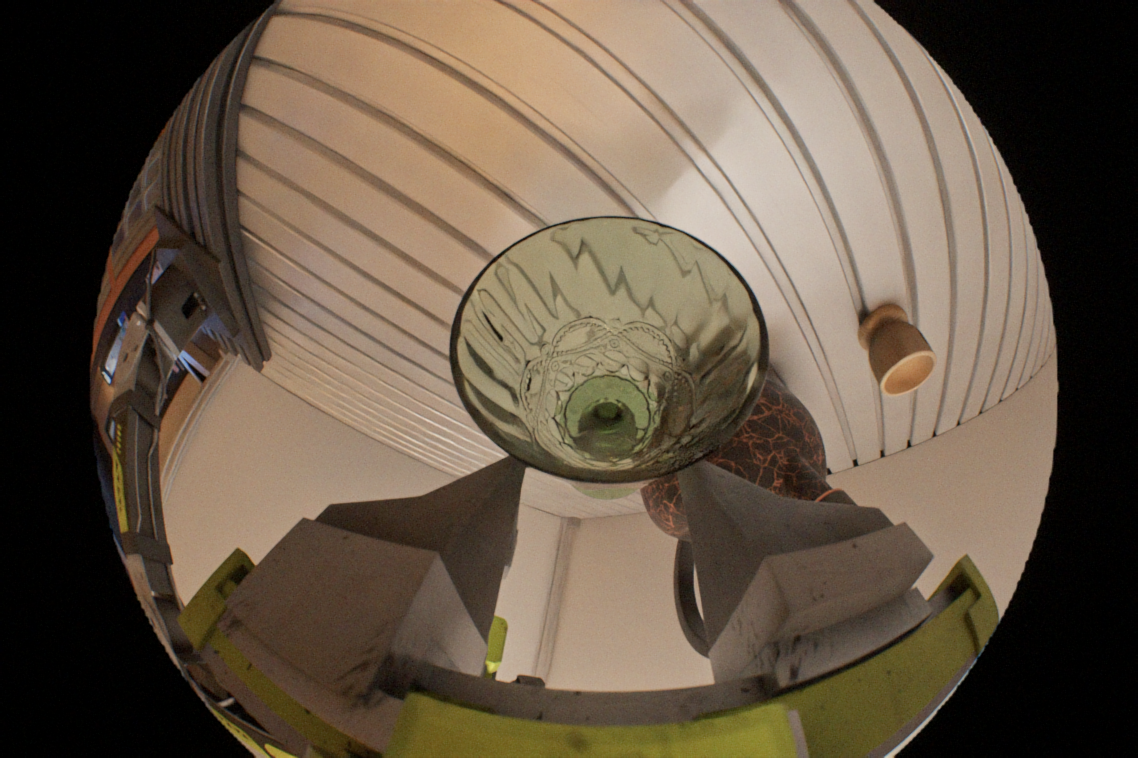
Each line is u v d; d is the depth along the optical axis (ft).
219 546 0.913
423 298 0.752
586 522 2.546
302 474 1.489
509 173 0.467
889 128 0.219
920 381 0.442
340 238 0.605
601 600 1.952
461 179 0.481
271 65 0.202
